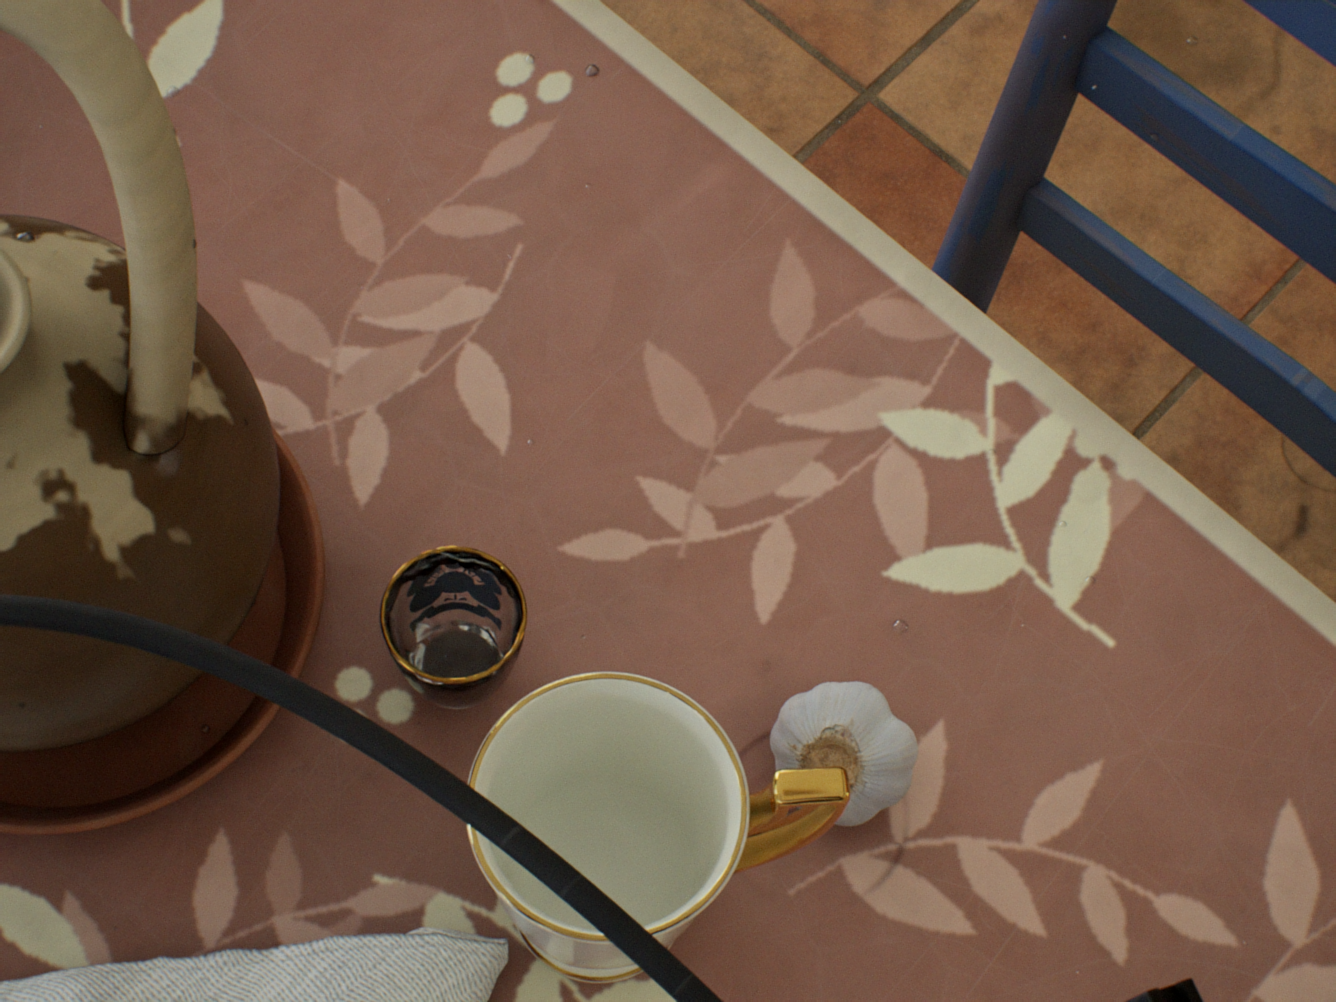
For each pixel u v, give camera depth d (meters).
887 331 0.962
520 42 1.004
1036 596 0.927
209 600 0.778
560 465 0.941
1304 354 1.823
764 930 0.877
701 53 1.895
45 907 0.867
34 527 0.723
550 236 0.975
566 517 0.933
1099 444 0.947
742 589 0.925
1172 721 0.911
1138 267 1.154
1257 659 0.919
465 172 0.985
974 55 1.907
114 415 0.734
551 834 0.860
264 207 0.976
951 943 0.879
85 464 0.728
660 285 0.969
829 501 0.939
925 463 0.944
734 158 0.987
